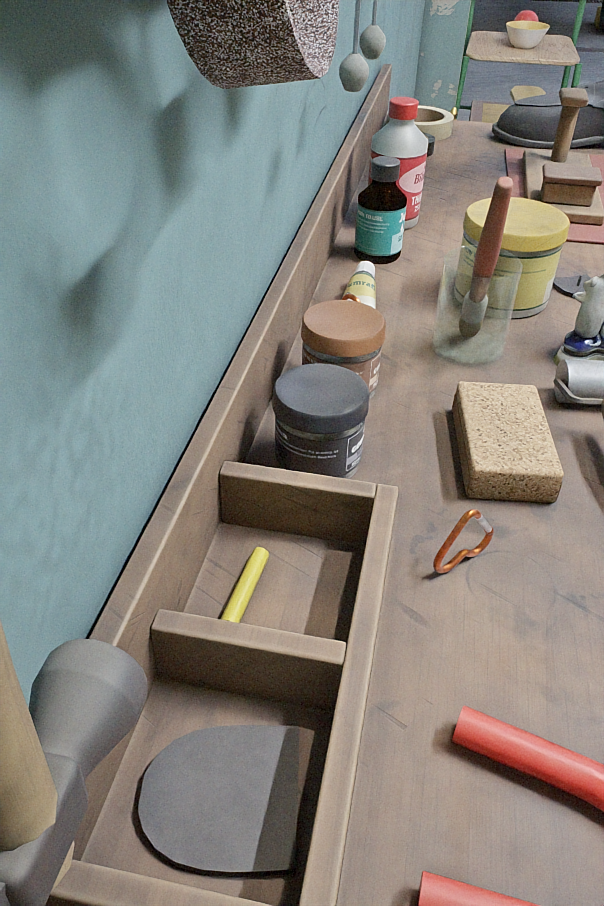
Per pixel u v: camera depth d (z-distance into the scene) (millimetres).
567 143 1034
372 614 399
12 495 270
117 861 344
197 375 471
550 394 642
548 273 722
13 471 268
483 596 469
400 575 480
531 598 468
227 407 489
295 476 483
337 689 389
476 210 733
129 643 363
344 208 908
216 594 464
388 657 432
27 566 289
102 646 212
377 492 474
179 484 430
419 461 569
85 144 286
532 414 570
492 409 573
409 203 883
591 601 468
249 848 345
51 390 287
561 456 578
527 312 739
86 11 274
